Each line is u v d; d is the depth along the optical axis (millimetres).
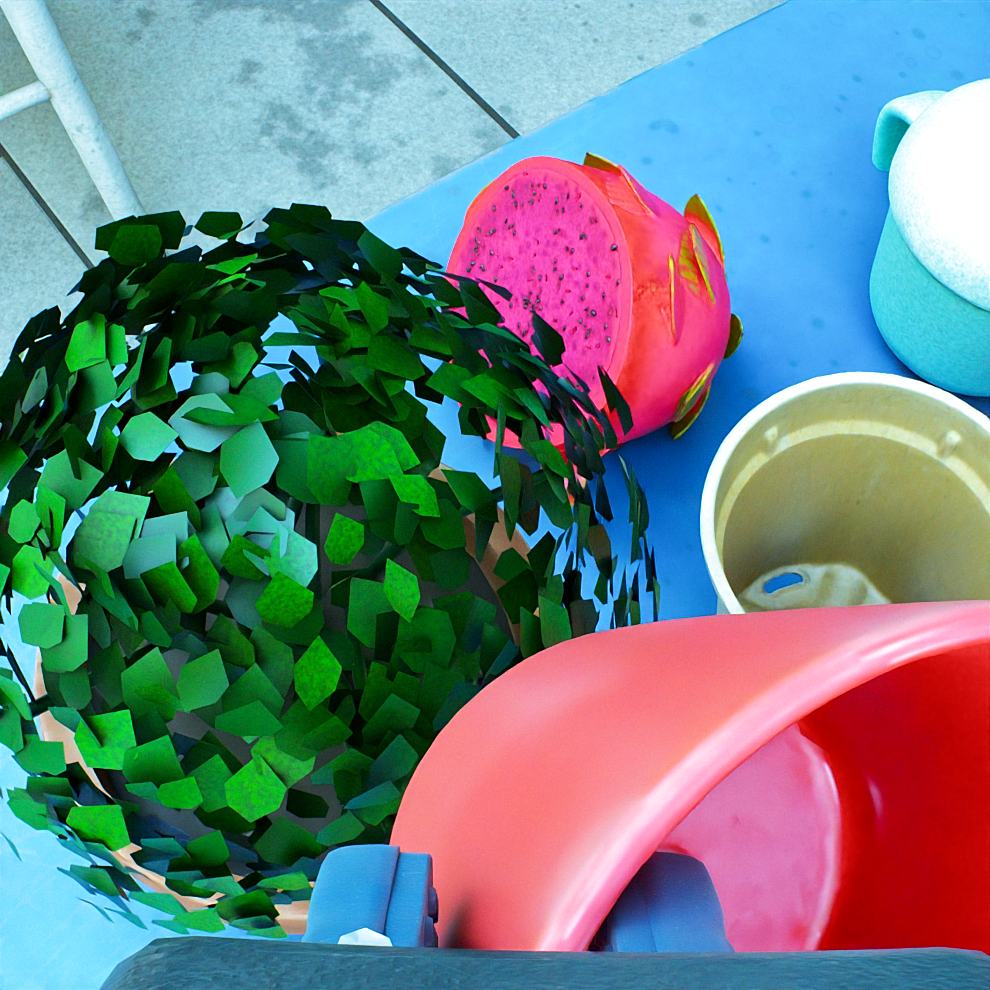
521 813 164
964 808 221
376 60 1541
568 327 448
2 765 444
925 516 445
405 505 257
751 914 243
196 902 329
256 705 243
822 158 559
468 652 261
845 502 457
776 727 142
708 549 392
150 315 269
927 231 447
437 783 209
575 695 186
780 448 427
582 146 556
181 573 256
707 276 442
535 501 300
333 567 376
